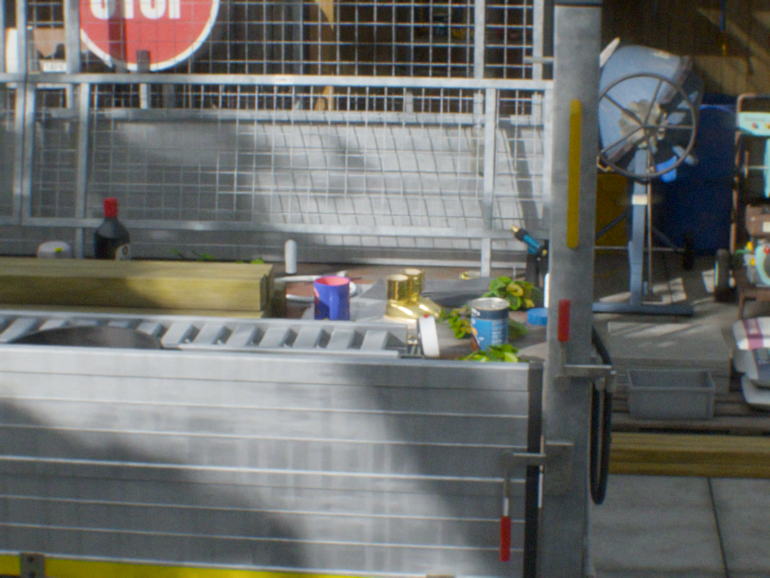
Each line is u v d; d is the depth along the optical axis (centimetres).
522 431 266.5
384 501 271.9
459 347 407.5
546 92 457.2
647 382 632.6
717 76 914.7
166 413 271.4
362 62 931.4
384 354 368.7
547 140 457.4
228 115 470.2
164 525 276.8
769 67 910.6
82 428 273.4
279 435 270.6
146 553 278.5
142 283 409.6
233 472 272.6
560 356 260.9
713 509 569.6
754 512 565.8
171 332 386.4
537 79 459.8
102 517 277.5
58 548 279.9
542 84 457.3
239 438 271.2
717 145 876.8
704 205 884.7
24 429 274.6
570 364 261.6
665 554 533.9
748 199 846.8
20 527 279.6
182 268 417.7
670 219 894.9
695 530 551.8
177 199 480.6
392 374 265.6
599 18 247.8
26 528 279.5
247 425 270.6
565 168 254.2
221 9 681.1
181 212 481.5
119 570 279.4
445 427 267.5
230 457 272.4
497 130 459.5
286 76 463.6
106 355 269.3
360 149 471.9
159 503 275.8
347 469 271.0
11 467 276.3
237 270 416.1
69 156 480.3
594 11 247.5
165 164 478.3
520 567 272.8
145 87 649.5
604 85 784.0
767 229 758.9
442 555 273.5
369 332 387.2
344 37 928.6
